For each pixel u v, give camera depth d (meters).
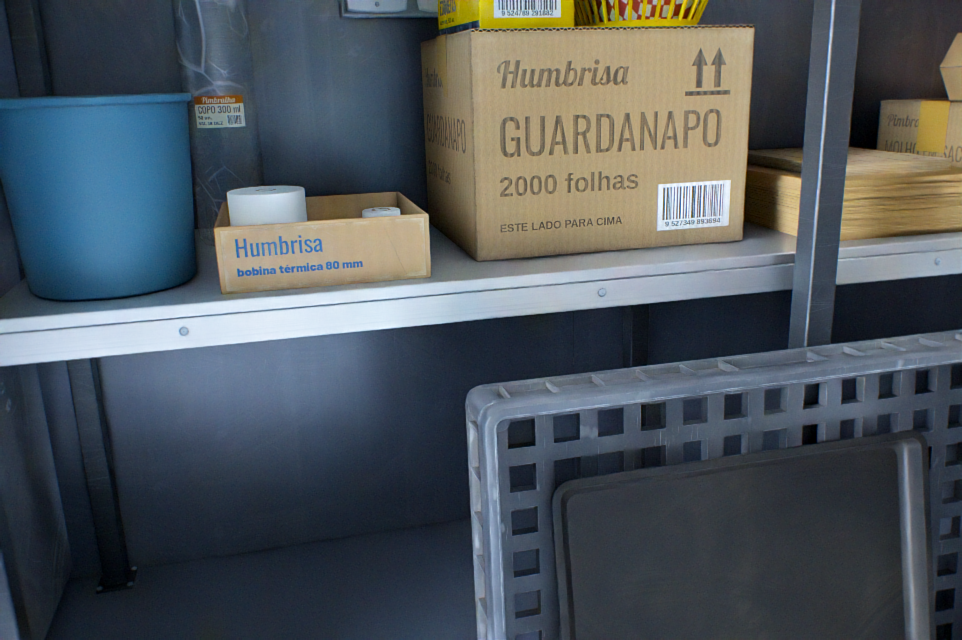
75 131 0.686
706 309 1.316
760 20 1.214
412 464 1.259
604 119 0.839
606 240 0.874
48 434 1.080
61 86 1.014
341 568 1.183
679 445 0.804
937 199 0.911
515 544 0.781
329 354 1.183
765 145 1.267
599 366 1.295
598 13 0.883
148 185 0.729
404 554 1.213
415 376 1.224
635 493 0.796
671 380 0.728
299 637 1.038
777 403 1.396
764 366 0.811
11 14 0.946
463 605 1.092
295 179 1.110
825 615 0.852
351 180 1.128
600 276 0.807
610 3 0.862
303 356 1.175
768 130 1.262
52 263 0.723
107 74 1.023
